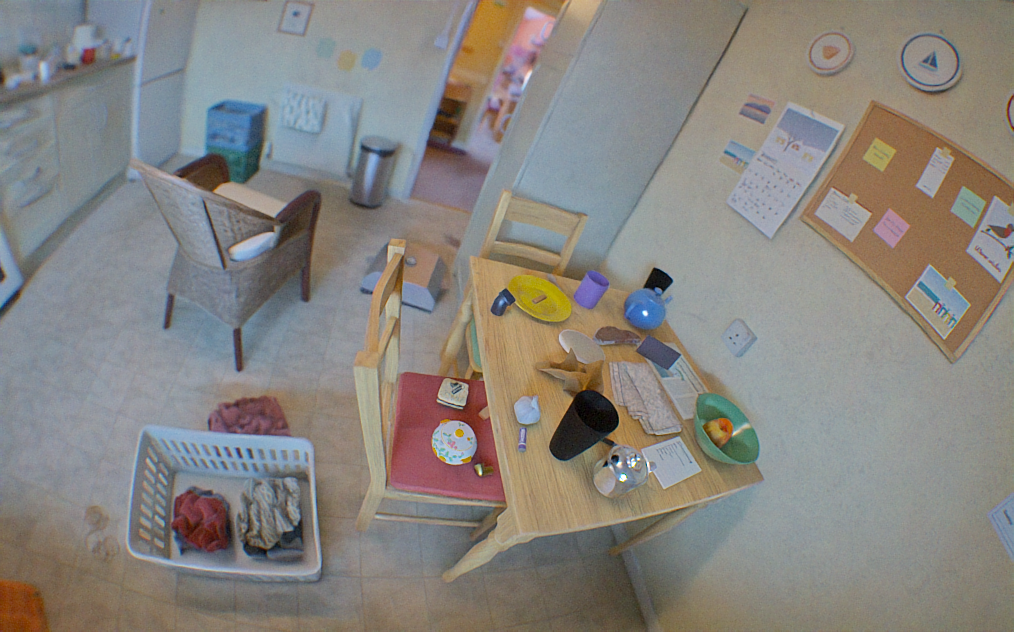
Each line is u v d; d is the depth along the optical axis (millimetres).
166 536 542
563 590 1042
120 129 1095
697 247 1274
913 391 547
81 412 564
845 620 462
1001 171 351
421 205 2800
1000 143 341
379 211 2467
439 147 4043
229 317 1052
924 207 561
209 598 509
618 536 1280
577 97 1253
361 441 1194
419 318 1834
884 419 598
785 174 942
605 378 909
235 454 790
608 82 1236
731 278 1116
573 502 592
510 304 910
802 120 889
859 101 724
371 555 897
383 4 1804
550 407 756
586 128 1343
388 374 967
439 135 4091
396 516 897
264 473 891
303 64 1892
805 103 900
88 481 452
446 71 2211
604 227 1675
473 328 1278
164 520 564
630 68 1212
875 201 690
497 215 1284
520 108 1622
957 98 433
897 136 620
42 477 314
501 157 1728
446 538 1052
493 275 1062
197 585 514
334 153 2299
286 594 666
